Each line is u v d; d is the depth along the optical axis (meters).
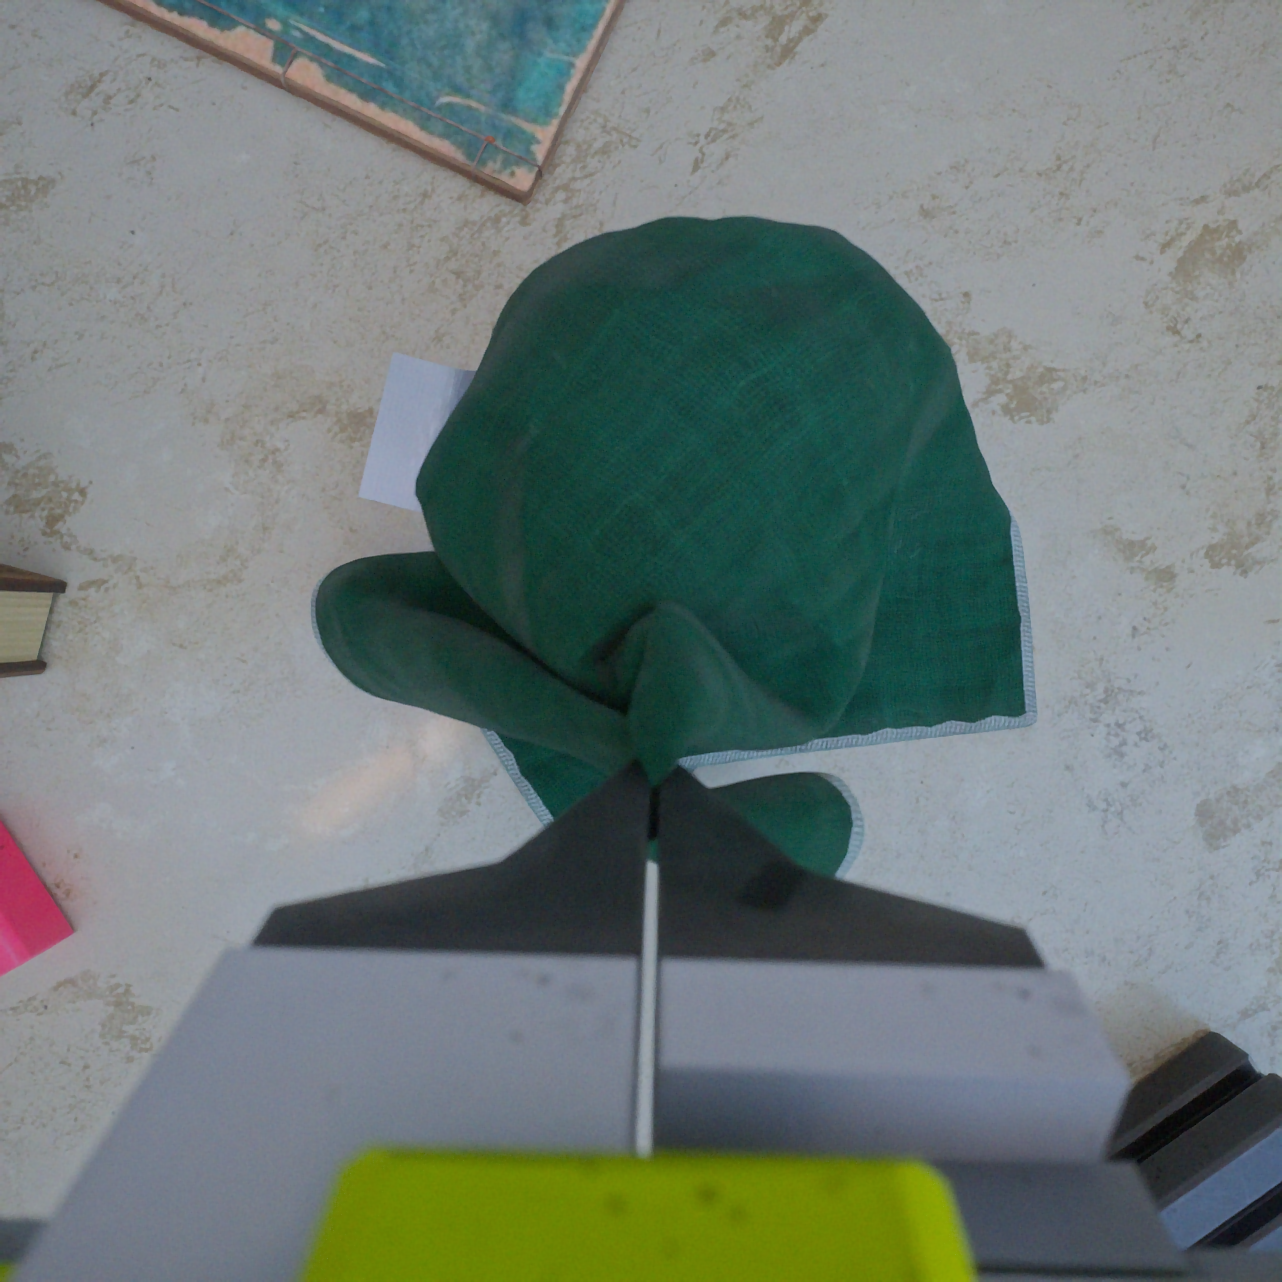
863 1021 0.068
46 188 0.247
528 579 0.164
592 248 0.171
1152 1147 0.253
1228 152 0.261
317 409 0.252
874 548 0.183
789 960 0.077
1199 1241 0.237
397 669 0.197
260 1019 0.067
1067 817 0.266
